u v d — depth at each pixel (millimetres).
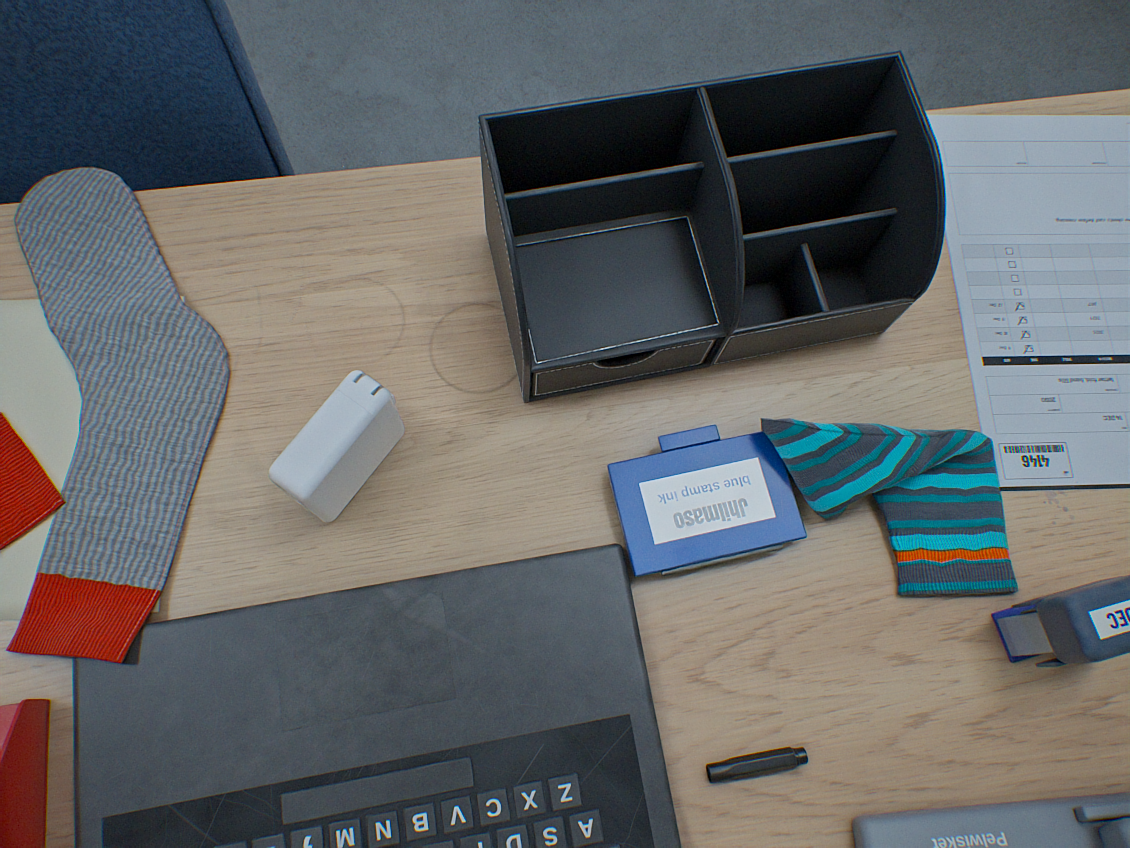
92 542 543
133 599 530
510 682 525
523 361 526
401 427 564
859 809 532
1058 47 1645
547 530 570
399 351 599
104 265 598
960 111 688
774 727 543
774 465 574
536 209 538
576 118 521
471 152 1498
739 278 516
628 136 550
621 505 560
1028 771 545
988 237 655
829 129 596
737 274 515
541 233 566
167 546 545
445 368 598
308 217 624
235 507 561
